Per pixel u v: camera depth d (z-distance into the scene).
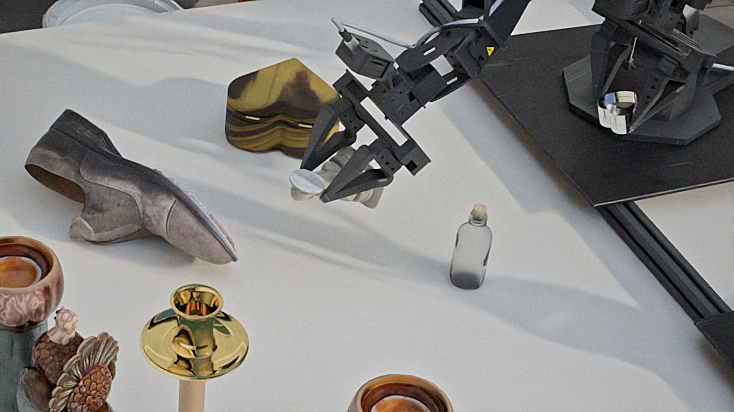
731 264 1.750
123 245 1.651
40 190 1.714
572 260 1.721
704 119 1.919
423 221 1.749
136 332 1.539
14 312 1.306
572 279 1.693
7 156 1.759
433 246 1.713
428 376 1.537
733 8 3.988
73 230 1.630
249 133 1.801
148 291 1.593
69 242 1.644
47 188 1.718
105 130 1.825
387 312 1.611
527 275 1.689
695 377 1.580
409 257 1.692
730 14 3.957
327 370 1.527
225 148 1.823
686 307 1.662
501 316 1.627
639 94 1.881
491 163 1.862
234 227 1.699
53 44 1.973
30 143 1.786
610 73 1.634
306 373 1.520
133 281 1.604
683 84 1.588
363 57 1.493
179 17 2.065
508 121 1.944
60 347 1.298
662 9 1.551
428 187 1.805
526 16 2.180
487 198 1.801
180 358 1.022
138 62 1.959
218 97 1.912
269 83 1.818
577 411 1.518
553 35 2.068
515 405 1.516
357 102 1.595
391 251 1.697
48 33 1.994
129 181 1.612
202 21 2.063
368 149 1.544
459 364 1.557
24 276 1.348
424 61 1.565
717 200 1.854
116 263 1.624
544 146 1.839
